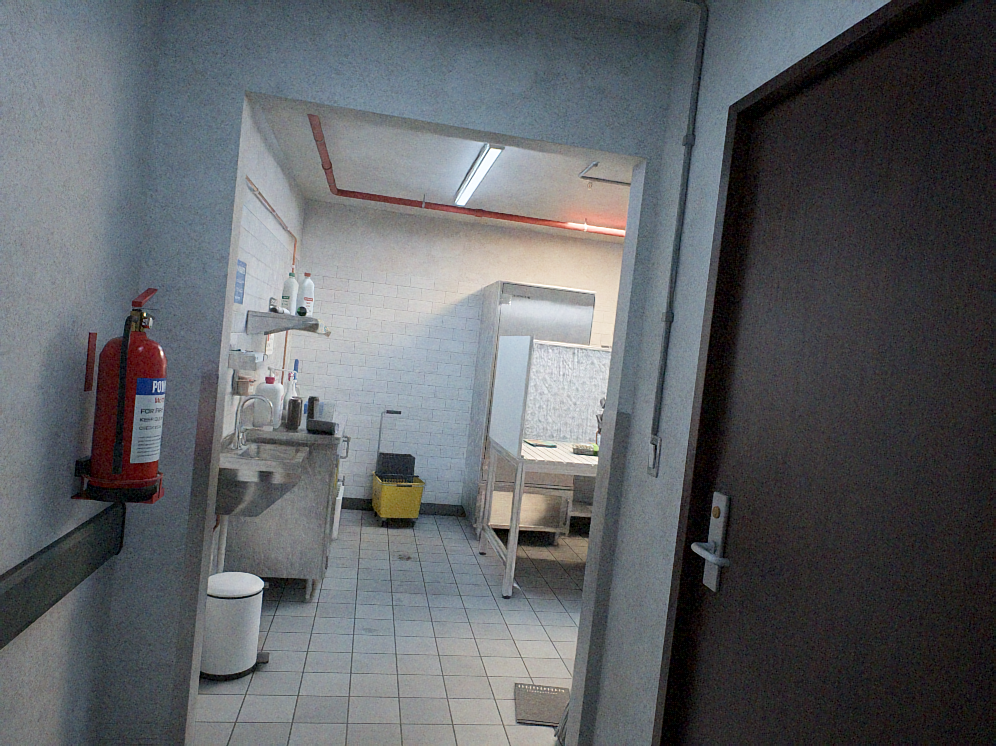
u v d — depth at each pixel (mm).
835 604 1260
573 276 6073
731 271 1745
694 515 1767
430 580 4320
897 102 1233
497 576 4538
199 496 2008
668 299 1988
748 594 1537
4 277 1247
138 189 1868
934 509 1065
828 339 1355
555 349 5036
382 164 4252
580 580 4643
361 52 2016
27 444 1396
